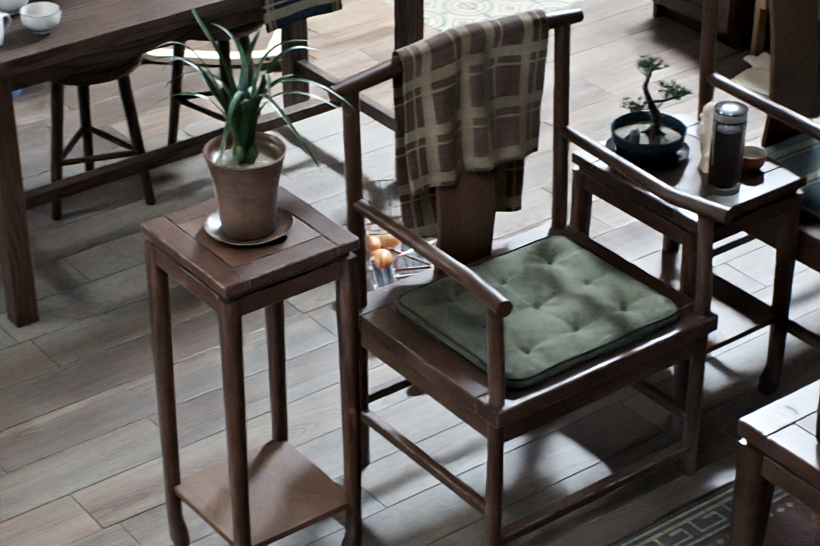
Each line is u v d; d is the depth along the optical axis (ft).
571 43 20.628
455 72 13.165
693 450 14.066
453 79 13.167
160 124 19.032
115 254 16.905
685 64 20.176
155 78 19.921
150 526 13.703
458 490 13.252
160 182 18.021
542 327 13.149
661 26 20.996
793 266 14.486
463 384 12.760
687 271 13.793
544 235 14.418
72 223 17.371
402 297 13.506
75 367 15.411
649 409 14.899
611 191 14.222
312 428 14.699
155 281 12.344
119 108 19.334
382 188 17.912
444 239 13.769
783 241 14.349
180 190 17.888
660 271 15.243
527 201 17.694
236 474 12.283
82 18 15.228
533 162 18.342
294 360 15.488
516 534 13.220
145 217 17.460
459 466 14.288
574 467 14.276
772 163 14.259
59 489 14.065
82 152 18.534
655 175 14.108
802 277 16.551
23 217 15.455
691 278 13.790
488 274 13.786
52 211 17.384
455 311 13.320
